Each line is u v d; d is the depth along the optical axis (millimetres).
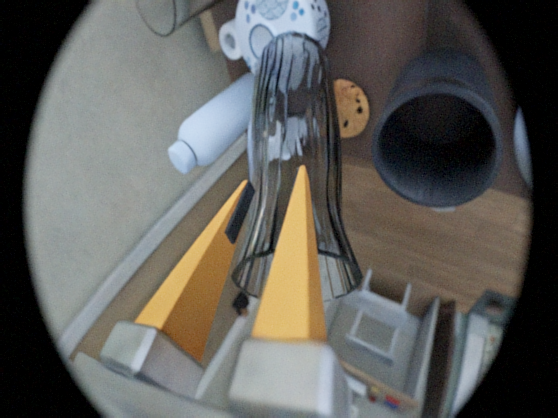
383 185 1323
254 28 252
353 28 284
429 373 1612
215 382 1399
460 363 1359
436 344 1650
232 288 1341
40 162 488
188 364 63
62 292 590
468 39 215
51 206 535
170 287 70
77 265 623
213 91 924
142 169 749
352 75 325
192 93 845
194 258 78
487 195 984
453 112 275
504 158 263
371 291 2119
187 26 756
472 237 1165
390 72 293
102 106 599
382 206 1423
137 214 767
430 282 1582
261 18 249
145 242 792
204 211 1029
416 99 295
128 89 650
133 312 826
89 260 653
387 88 308
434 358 1601
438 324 1669
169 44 721
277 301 52
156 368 53
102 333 723
